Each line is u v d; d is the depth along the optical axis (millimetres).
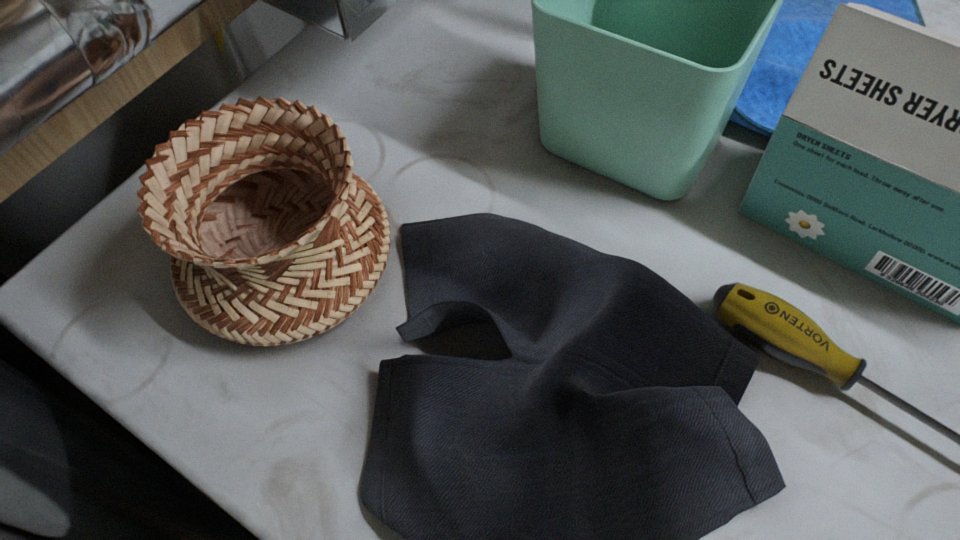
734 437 428
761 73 602
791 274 522
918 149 422
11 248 908
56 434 541
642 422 439
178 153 481
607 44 456
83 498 585
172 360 506
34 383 543
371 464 452
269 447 469
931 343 488
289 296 479
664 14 551
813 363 459
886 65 411
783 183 501
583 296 465
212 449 470
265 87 650
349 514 444
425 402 431
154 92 830
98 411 1548
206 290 486
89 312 531
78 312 531
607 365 486
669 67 443
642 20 566
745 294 481
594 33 454
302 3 549
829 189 479
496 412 452
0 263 964
